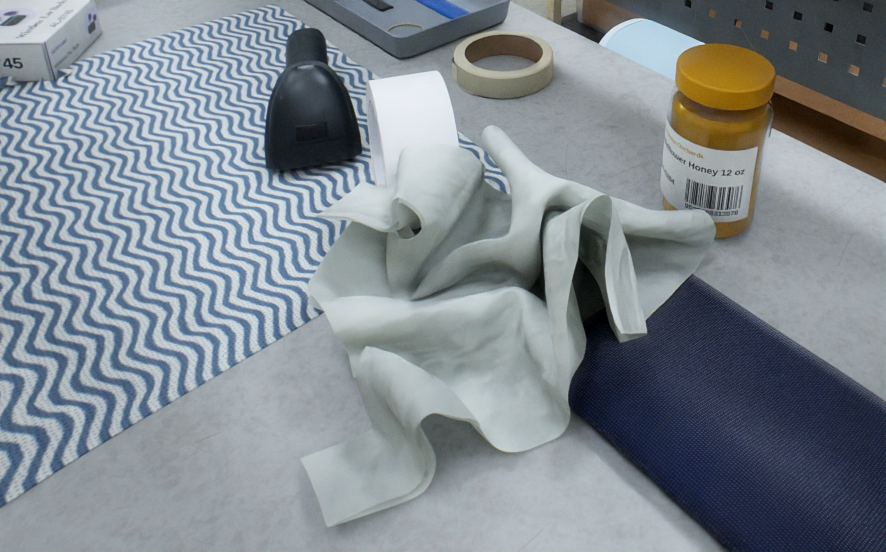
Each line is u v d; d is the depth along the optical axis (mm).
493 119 706
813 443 430
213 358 466
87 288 510
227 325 488
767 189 633
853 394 463
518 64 798
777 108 2117
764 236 584
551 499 400
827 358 487
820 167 664
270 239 558
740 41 656
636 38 1866
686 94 540
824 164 668
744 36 651
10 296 503
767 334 500
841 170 661
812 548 369
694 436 415
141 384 448
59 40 738
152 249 544
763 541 373
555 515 393
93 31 801
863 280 548
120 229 560
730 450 409
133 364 460
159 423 429
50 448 416
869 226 599
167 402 439
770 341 495
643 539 384
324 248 552
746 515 382
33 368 457
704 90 527
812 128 2060
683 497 392
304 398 446
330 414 438
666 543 383
